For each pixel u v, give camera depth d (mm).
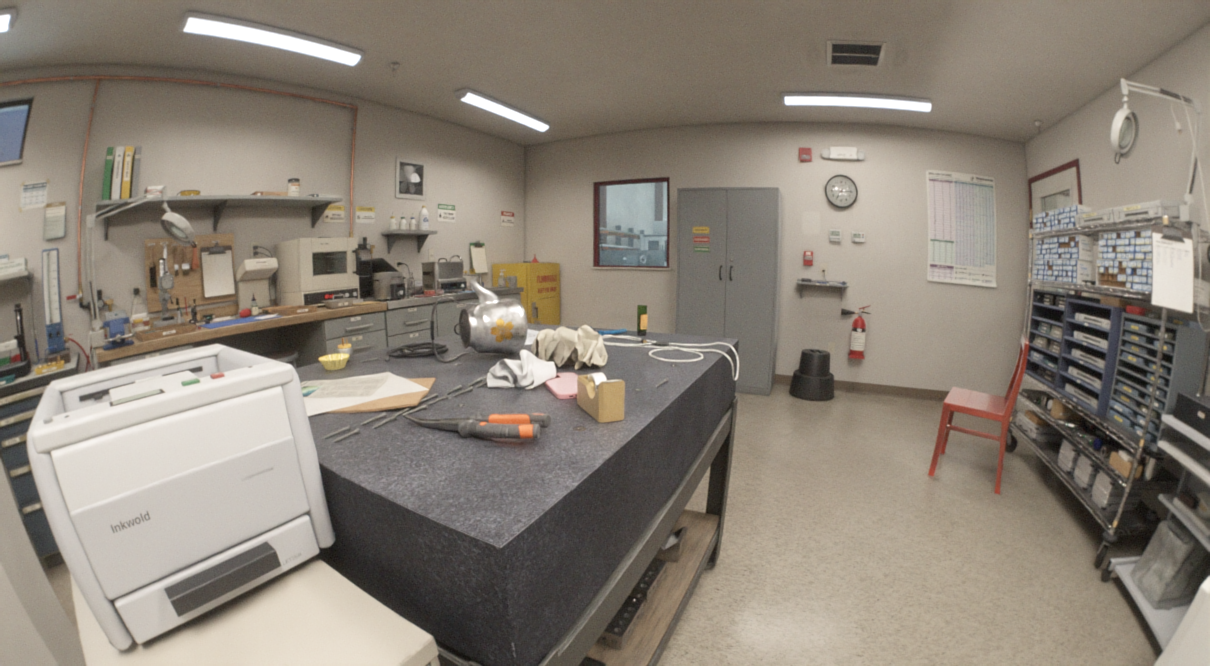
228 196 1919
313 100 2532
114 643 198
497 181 4596
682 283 3971
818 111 3256
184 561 304
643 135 4312
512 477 498
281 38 1634
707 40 2267
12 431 647
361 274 3012
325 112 2652
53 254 975
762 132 3789
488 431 591
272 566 385
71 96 906
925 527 1637
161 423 301
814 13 1752
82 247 1259
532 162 4939
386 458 529
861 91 2649
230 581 333
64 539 174
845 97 2748
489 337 1081
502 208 4734
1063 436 1766
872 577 1386
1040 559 1172
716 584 1475
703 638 1211
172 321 1693
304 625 363
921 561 1411
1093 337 1342
